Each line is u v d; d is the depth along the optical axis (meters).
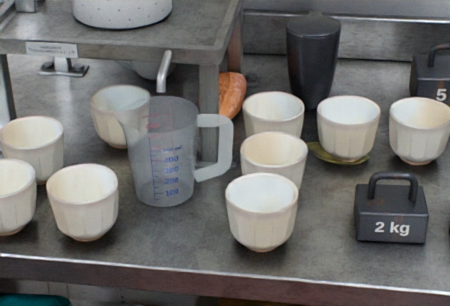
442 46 1.342
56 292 1.987
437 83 1.333
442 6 1.498
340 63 1.519
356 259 1.050
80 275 1.065
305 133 1.311
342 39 1.516
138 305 1.907
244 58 1.541
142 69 1.446
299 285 1.023
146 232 1.101
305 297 1.031
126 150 1.274
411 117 1.259
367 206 1.067
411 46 1.504
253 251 1.065
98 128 1.256
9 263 1.072
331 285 1.016
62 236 1.096
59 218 1.059
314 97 1.354
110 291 1.961
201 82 1.169
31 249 1.074
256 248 1.047
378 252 1.061
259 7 1.547
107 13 1.211
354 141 1.199
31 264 1.067
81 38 1.200
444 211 1.134
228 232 1.099
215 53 1.135
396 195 1.087
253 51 1.553
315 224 1.112
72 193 1.113
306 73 1.327
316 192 1.174
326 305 1.033
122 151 1.272
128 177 1.211
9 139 1.201
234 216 1.030
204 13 1.273
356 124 1.183
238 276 1.030
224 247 1.073
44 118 1.211
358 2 1.516
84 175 1.108
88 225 1.052
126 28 1.225
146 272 1.047
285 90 1.433
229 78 1.381
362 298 1.019
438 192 1.172
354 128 1.185
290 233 1.058
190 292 1.054
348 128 1.185
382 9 1.516
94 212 1.044
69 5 1.304
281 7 1.541
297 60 1.321
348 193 1.172
